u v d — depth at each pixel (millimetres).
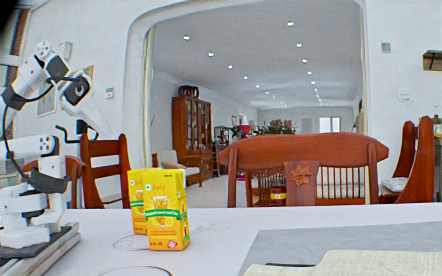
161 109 6714
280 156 932
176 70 6449
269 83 9314
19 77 249
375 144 899
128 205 2443
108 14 2267
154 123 6430
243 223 578
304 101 14059
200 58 5810
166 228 408
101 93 2378
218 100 10639
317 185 3472
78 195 2083
